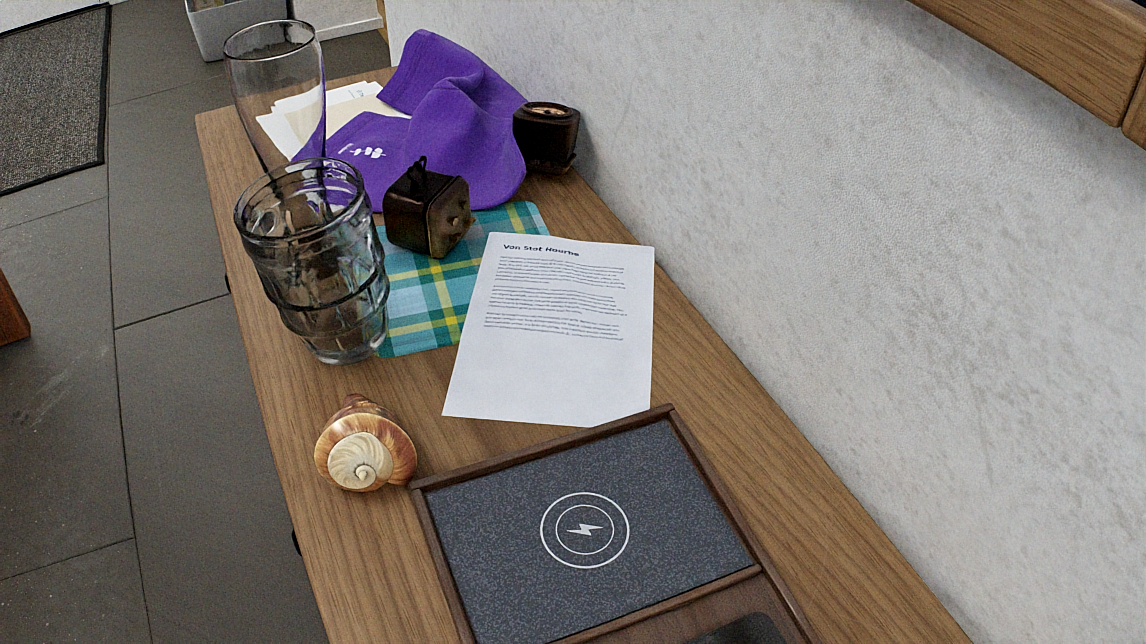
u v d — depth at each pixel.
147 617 1.259
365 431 0.507
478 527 0.503
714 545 0.497
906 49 0.400
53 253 1.959
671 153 0.662
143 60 2.789
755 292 0.609
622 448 0.551
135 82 2.657
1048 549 0.401
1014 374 0.397
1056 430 0.378
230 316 1.800
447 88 0.817
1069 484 0.378
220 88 2.603
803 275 0.547
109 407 1.590
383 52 2.781
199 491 1.453
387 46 2.817
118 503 1.420
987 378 0.416
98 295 1.842
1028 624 0.427
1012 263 0.379
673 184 0.675
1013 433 0.407
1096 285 0.334
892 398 0.496
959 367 0.434
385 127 0.856
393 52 1.477
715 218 0.630
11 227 2.047
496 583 0.475
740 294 0.630
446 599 0.463
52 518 1.382
